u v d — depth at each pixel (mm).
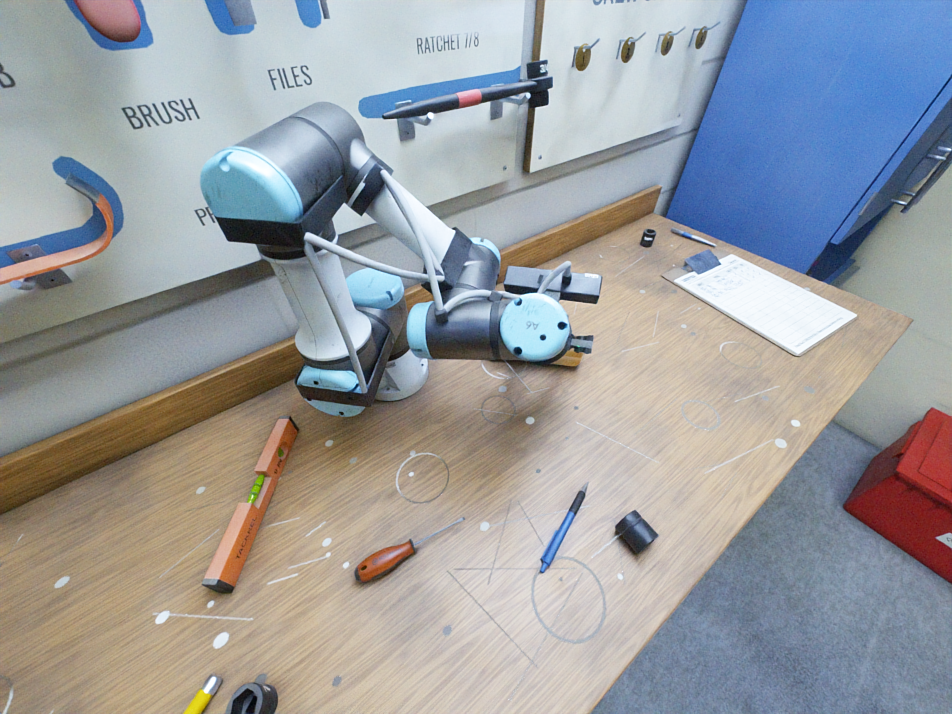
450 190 649
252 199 285
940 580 1217
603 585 444
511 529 491
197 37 371
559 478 539
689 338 737
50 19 315
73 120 354
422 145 572
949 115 756
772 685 1048
